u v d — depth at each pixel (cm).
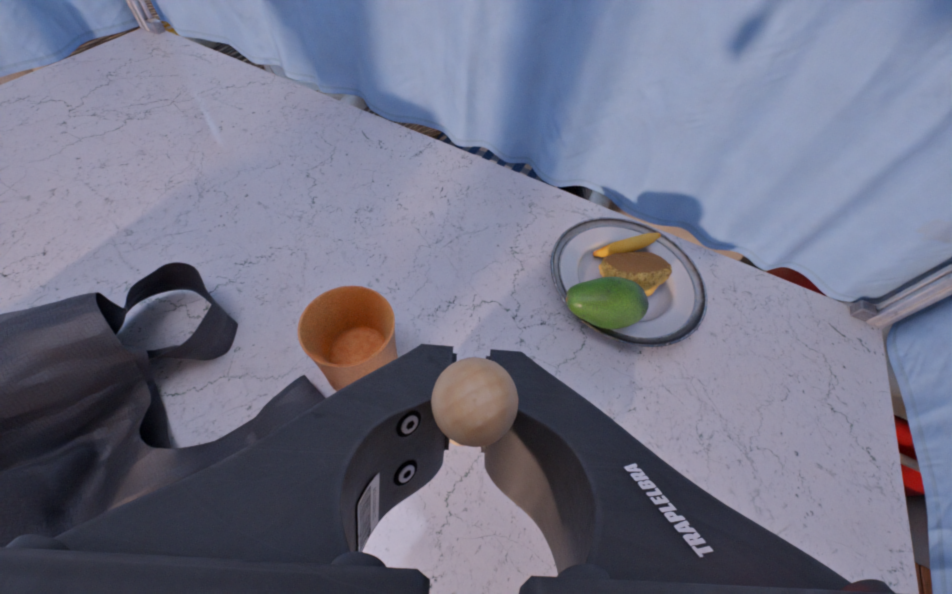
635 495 5.5
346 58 60.9
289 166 54.9
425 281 46.8
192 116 58.5
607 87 46.6
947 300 45.1
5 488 26.1
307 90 65.2
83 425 32.0
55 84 59.1
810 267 53.1
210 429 35.4
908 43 32.7
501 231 52.5
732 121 42.8
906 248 44.0
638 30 41.7
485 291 46.9
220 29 68.4
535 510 7.6
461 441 5.1
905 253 44.5
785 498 37.5
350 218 50.9
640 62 44.1
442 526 33.2
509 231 52.7
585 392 41.2
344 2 54.4
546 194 57.5
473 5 45.7
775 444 40.4
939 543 35.9
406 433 7.1
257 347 40.0
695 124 44.4
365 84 61.3
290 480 5.2
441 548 32.3
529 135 56.8
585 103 48.0
